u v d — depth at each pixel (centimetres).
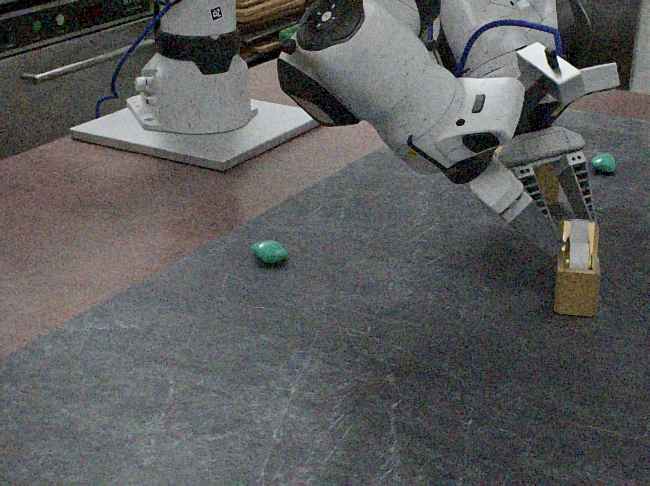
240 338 111.2
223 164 156.0
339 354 108.4
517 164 124.0
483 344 110.6
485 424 97.3
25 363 106.2
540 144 124.2
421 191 149.5
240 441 94.5
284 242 133.3
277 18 364.2
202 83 165.1
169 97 166.2
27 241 133.4
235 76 168.5
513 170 122.7
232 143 163.0
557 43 115.3
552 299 120.0
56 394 101.1
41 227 137.4
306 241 133.6
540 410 99.5
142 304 117.8
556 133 125.3
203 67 164.1
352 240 134.0
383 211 142.7
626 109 186.5
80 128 168.7
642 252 131.7
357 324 114.2
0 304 118.1
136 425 96.6
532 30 133.2
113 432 95.5
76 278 124.1
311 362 106.9
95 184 151.3
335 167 158.6
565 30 132.9
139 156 162.1
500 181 106.9
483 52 125.2
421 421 97.6
